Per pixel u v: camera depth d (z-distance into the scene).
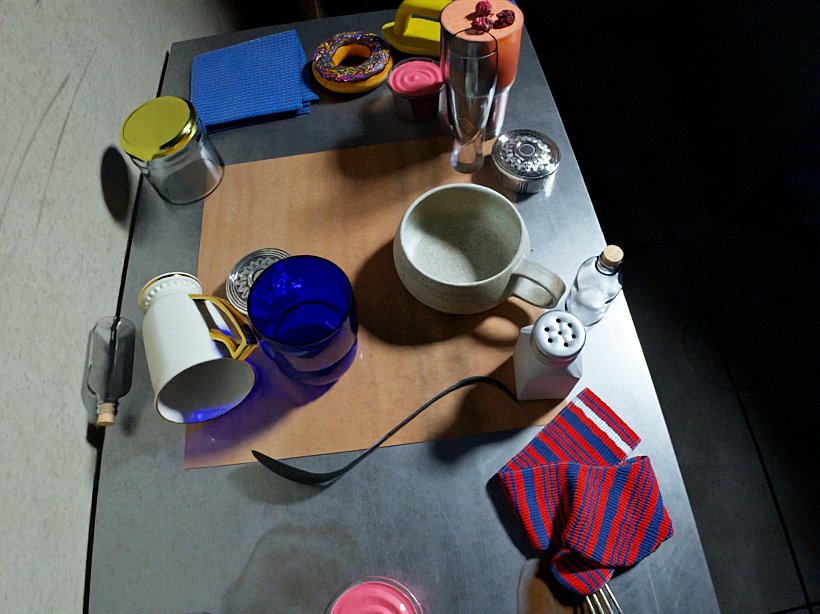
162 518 0.426
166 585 0.402
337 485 0.434
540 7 1.853
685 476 1.217
